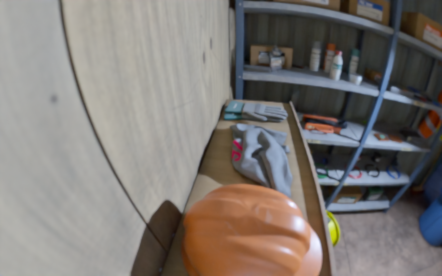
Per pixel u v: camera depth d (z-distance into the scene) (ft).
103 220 0.474
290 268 0.619
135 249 0.642
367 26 2.068
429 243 2.814
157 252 0.844
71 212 0.349
